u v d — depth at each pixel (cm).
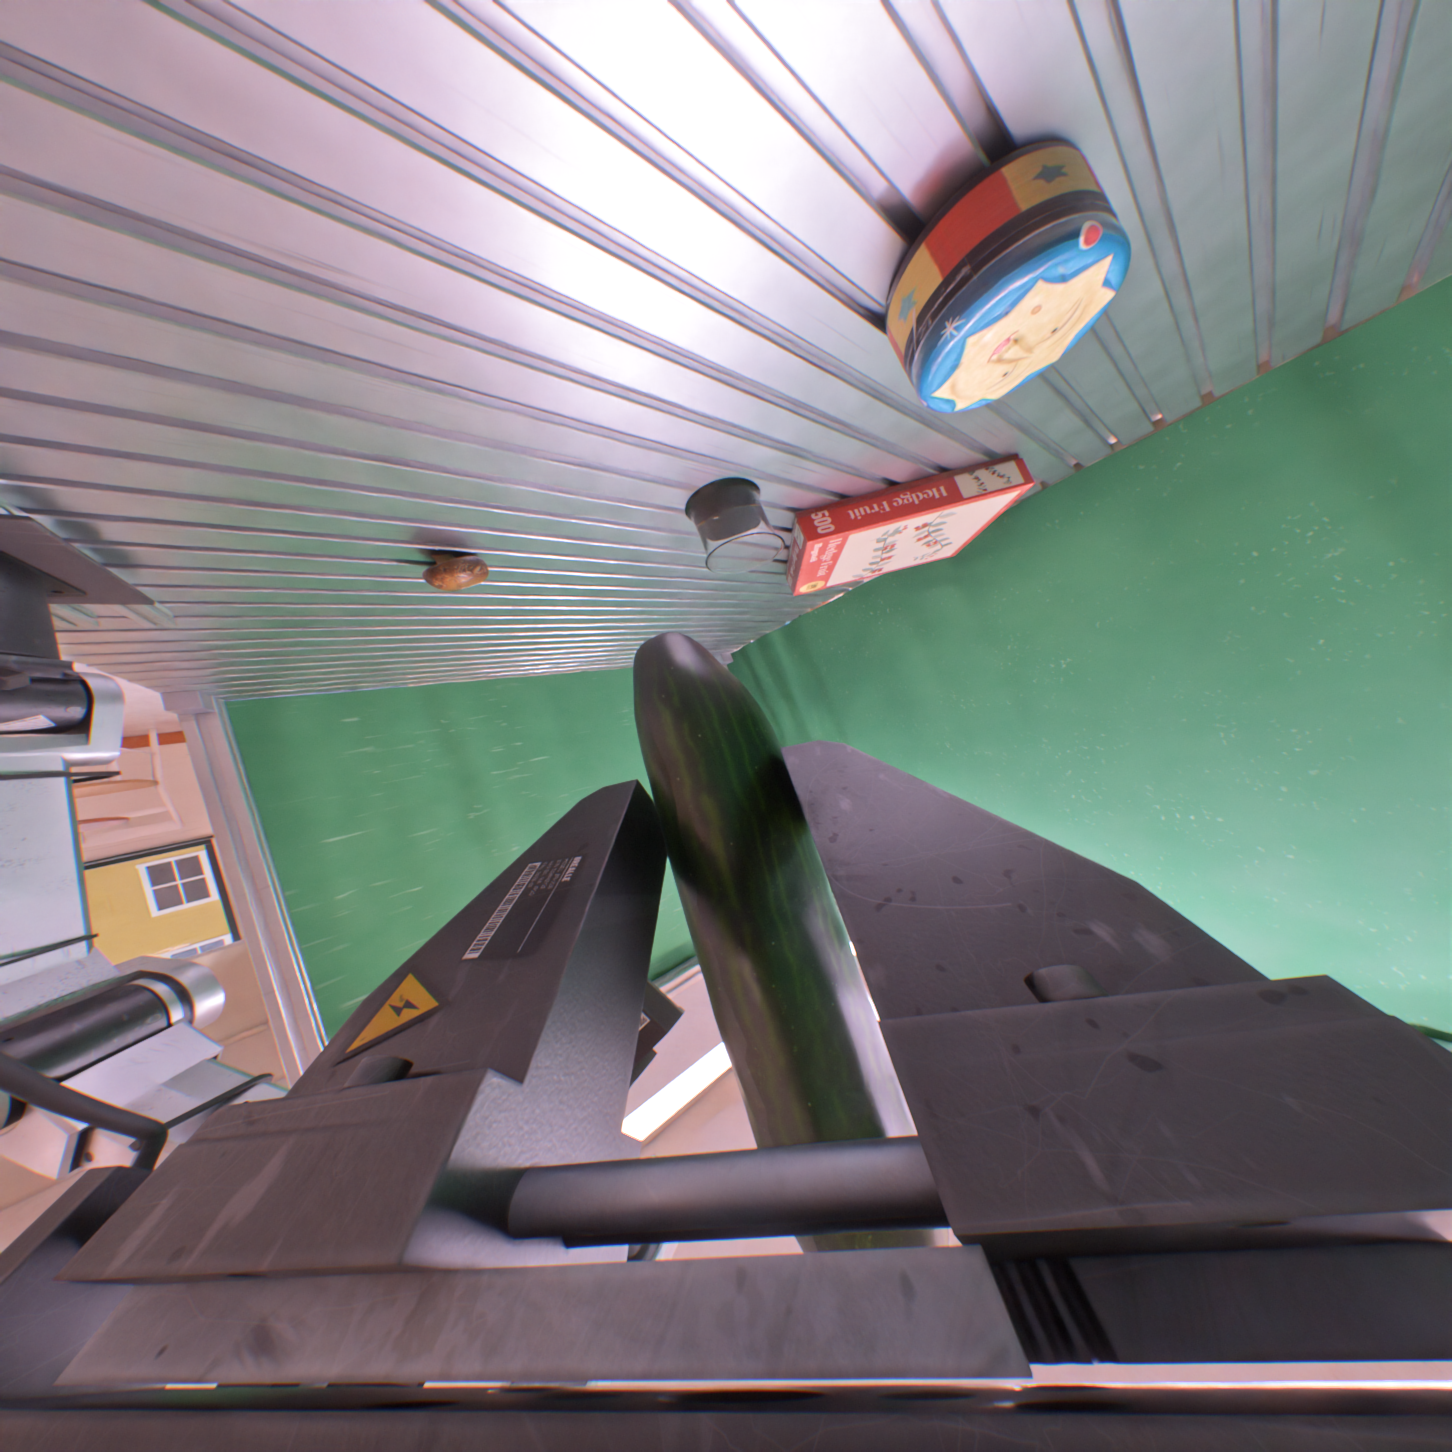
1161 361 35.8
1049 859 5.2
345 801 70.8
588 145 16.0
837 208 19.7
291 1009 58.7
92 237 15.5
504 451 29.7
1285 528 42.8
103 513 27.3
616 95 14.9
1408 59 19.0
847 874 5.8
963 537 56.5
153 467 24.9
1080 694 59.3
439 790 78.6
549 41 13.5
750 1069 8.1
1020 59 16.3
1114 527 52.0
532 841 84.6
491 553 41.9
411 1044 5.1
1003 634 64.5
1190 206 23.3
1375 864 43.9
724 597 70.7
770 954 8.3
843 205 19.7
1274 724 46.6
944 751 77.0
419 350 21.8
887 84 16.1
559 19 13.2
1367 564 39.6
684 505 41.2
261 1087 23.1
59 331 17.9
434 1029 5.3
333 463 27.4
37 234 15.1
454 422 26.4
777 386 29.3
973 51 15.8
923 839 6.1
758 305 23.4
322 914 65.4
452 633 59.9
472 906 7.5
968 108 18.0
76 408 21.1
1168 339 33.3
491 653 73.3
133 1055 23.1
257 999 239.6
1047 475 52.4
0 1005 22.6
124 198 14.7
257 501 29.8
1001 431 40.7
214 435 23.9
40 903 24.9
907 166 18.8
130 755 241.2
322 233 16.7
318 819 68.3
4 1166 187.6
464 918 7.2
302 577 38.9
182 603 39.0
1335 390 38.5
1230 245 26.3
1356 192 25.6
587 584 54.9
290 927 61.9
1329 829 45.6
